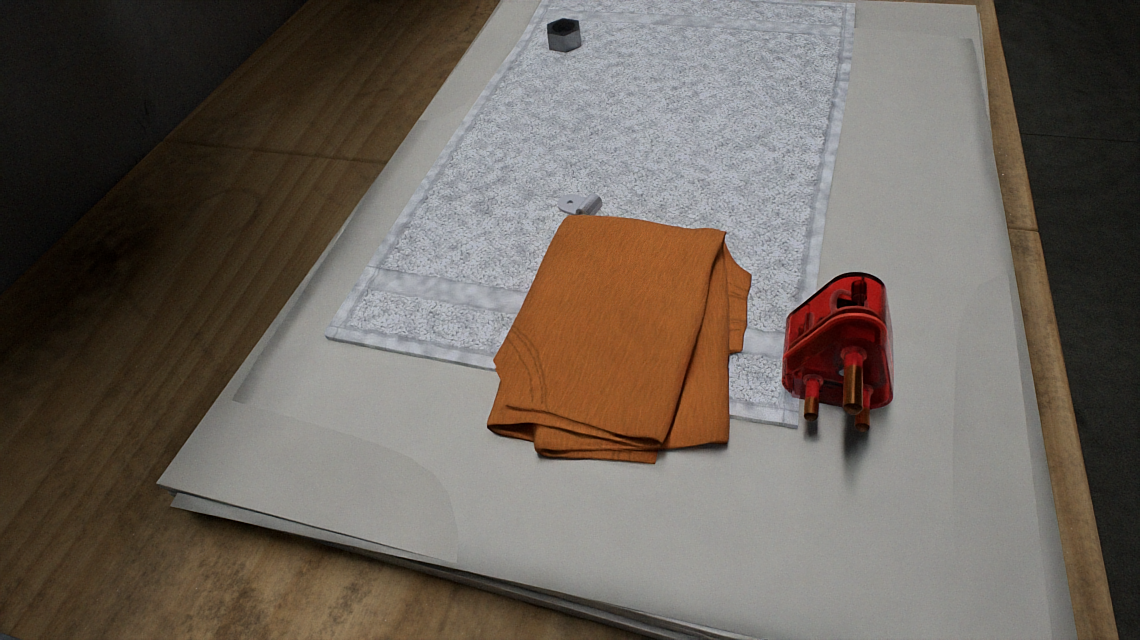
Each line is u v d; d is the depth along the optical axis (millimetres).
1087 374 1399
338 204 588
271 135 664
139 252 571
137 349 502
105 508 420
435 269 478
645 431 366
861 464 361
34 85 561
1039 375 421
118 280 551
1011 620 308
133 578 390
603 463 375
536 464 379
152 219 598
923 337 409
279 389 428
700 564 336
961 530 336
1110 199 1706
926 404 381
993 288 429
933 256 449
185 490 389
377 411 411
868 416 356
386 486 379
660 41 644
